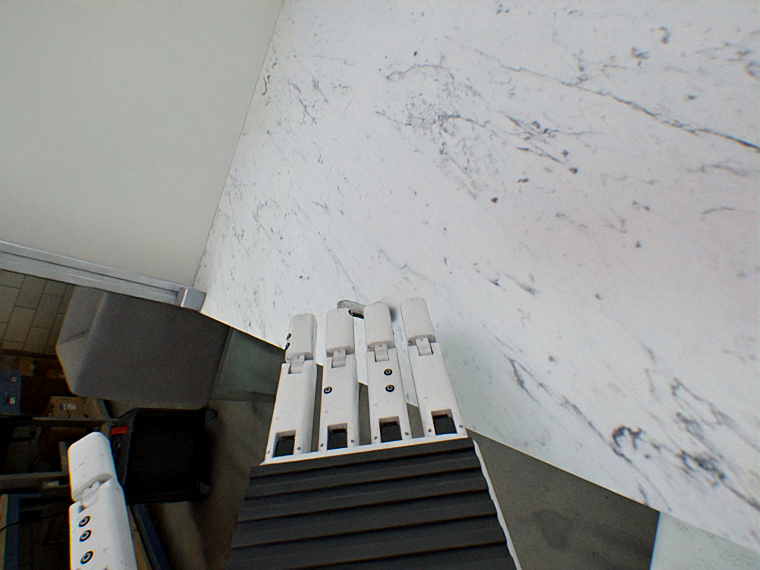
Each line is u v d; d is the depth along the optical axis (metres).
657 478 0.153
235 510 1.642
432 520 0.101
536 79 0.243
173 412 1.813
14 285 4.294
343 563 0.095
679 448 0.151
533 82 0.244
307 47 0.512
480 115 0.268
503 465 0.918
